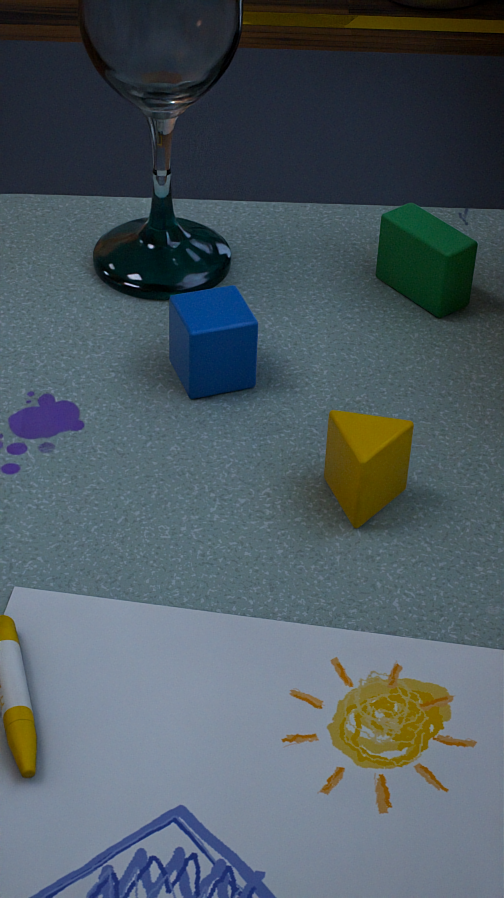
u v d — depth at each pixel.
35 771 0.564
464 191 1.939
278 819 0.557
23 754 0.565
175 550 0.666
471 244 0.792
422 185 1.947
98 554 0.663
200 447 0.721
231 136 2.030
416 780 0.573
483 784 0.572
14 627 0.616
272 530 0.678
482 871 0.543
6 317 0.797
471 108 2.114
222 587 0.650
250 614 0.638
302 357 0.779
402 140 2.037
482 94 2.148
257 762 0.577
